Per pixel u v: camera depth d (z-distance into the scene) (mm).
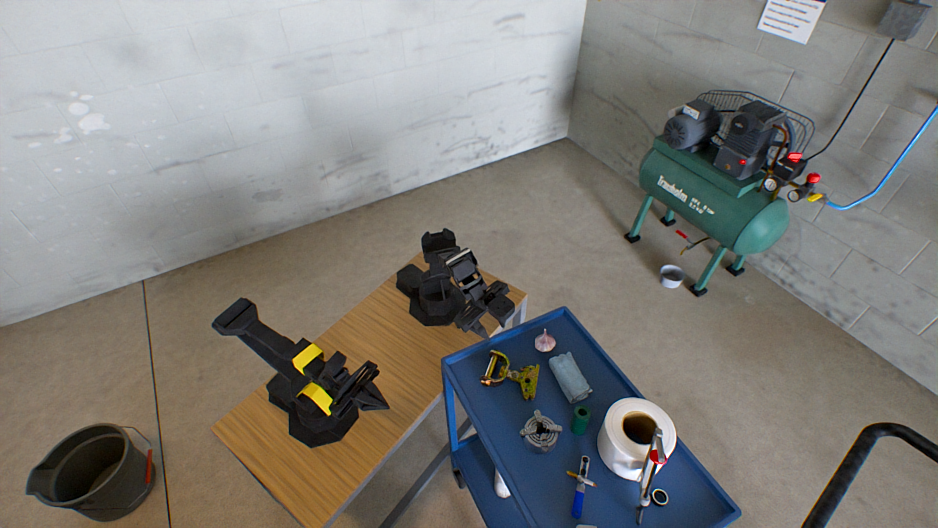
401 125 2889
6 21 1765
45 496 1622
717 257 2340
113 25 1925
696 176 2319
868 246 2094
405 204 3117
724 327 2357
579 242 2821
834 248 2226
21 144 2016
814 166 2168
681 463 1093
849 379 2138
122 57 2004
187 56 2117
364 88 2623
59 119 2028
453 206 3092
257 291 2591
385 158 2978
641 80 2852
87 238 2386
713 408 2051
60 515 1793
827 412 2027
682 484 1060
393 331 1618
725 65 2361
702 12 2364
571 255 2744
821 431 1968
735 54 2297
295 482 1267
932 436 1944
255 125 2453
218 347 2330
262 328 1210
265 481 1271
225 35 2140
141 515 1788
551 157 3483
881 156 1928
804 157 2192
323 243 2859
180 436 2007
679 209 2423
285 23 2231
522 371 1275
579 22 3075
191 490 1849
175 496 1834
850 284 2222
